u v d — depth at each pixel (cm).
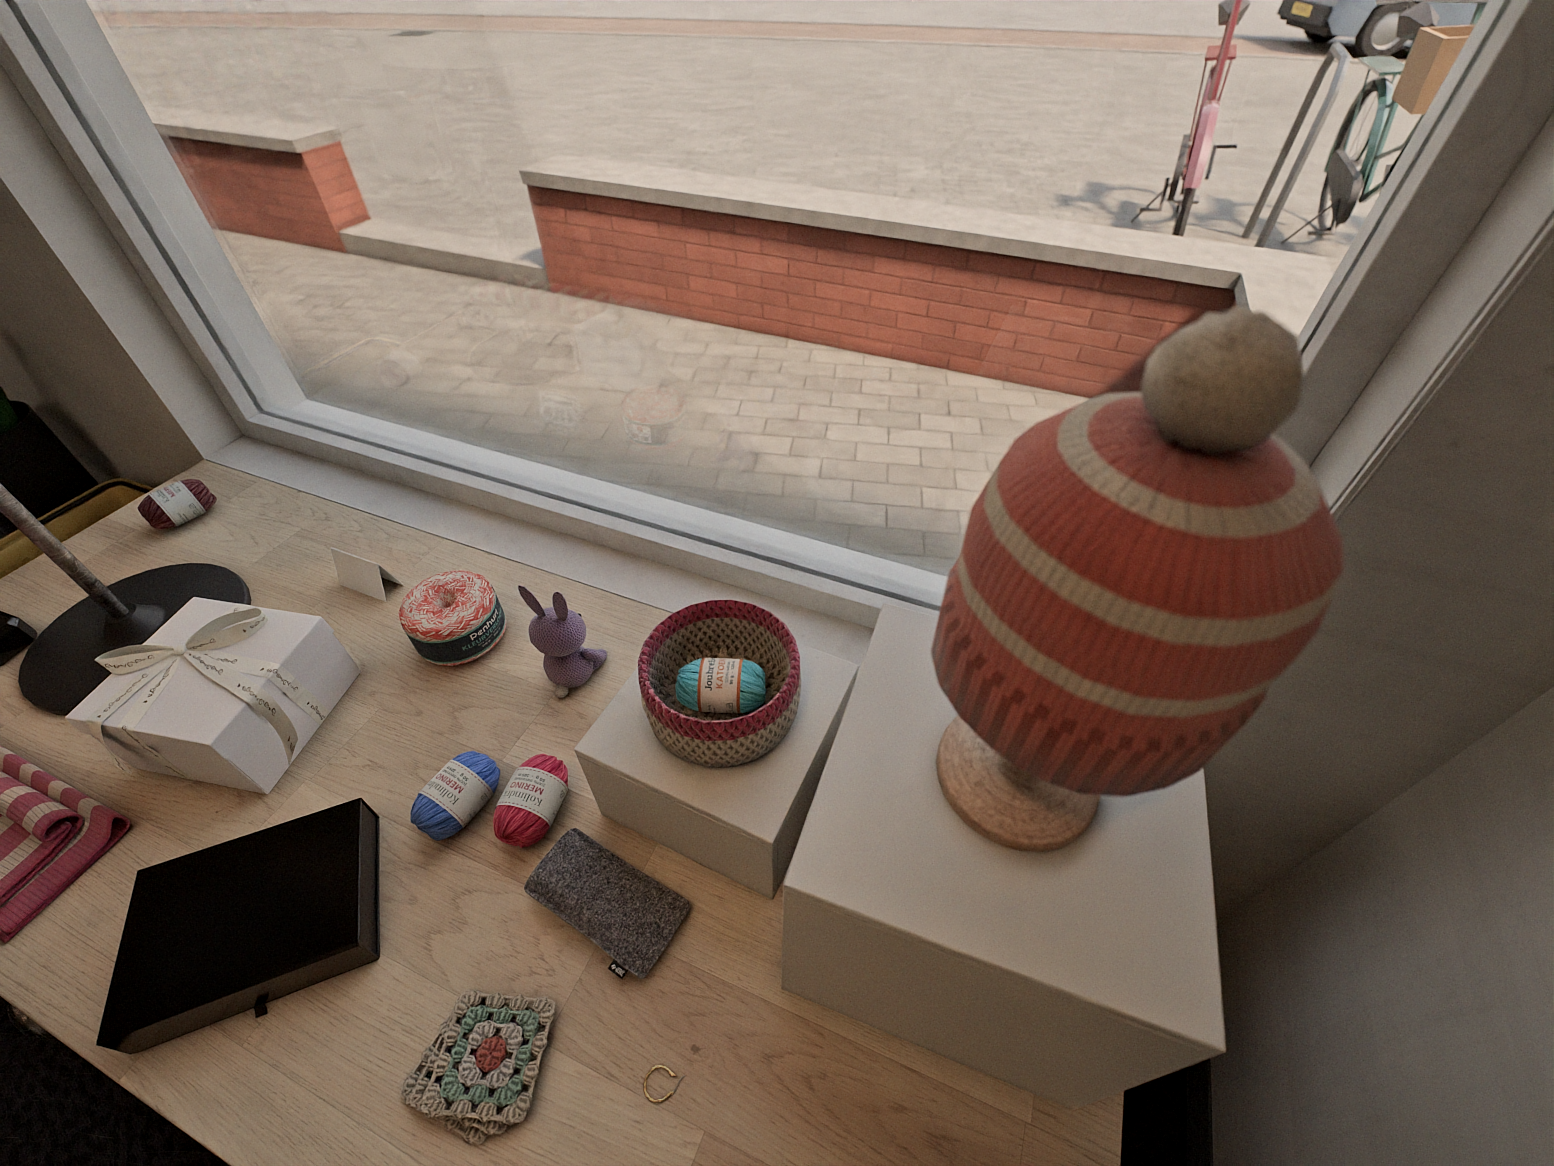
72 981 69.3
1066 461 31.7
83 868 77.1
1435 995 62.8
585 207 266.8
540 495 119.5
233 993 64.5
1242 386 26.6
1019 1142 61.2
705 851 74.9
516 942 72.7
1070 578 30.5
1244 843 91.3
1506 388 47.0
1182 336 28.3
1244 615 28.2
